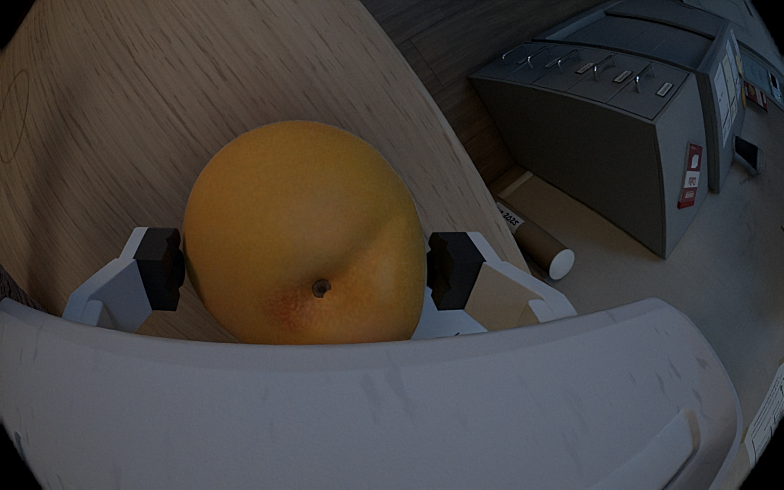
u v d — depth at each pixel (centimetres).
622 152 55.5
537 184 106.8
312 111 11.5
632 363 5.3
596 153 65.5
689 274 53.5
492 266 9.1
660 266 61.2
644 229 63.1
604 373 5.1
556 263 72.4
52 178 8.3
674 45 53.3
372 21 10.6
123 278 6.3
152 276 7.2
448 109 103.6
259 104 10.9
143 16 7.4
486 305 9.5
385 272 7.9
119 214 10.6
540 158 96.0
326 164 8.1
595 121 57.8
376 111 12.2
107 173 9.7
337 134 9.2
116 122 9.0
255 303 7.7
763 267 32.5
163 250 7.3
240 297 7.8
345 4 9.9
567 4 93.2
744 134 50.9
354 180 8.2
